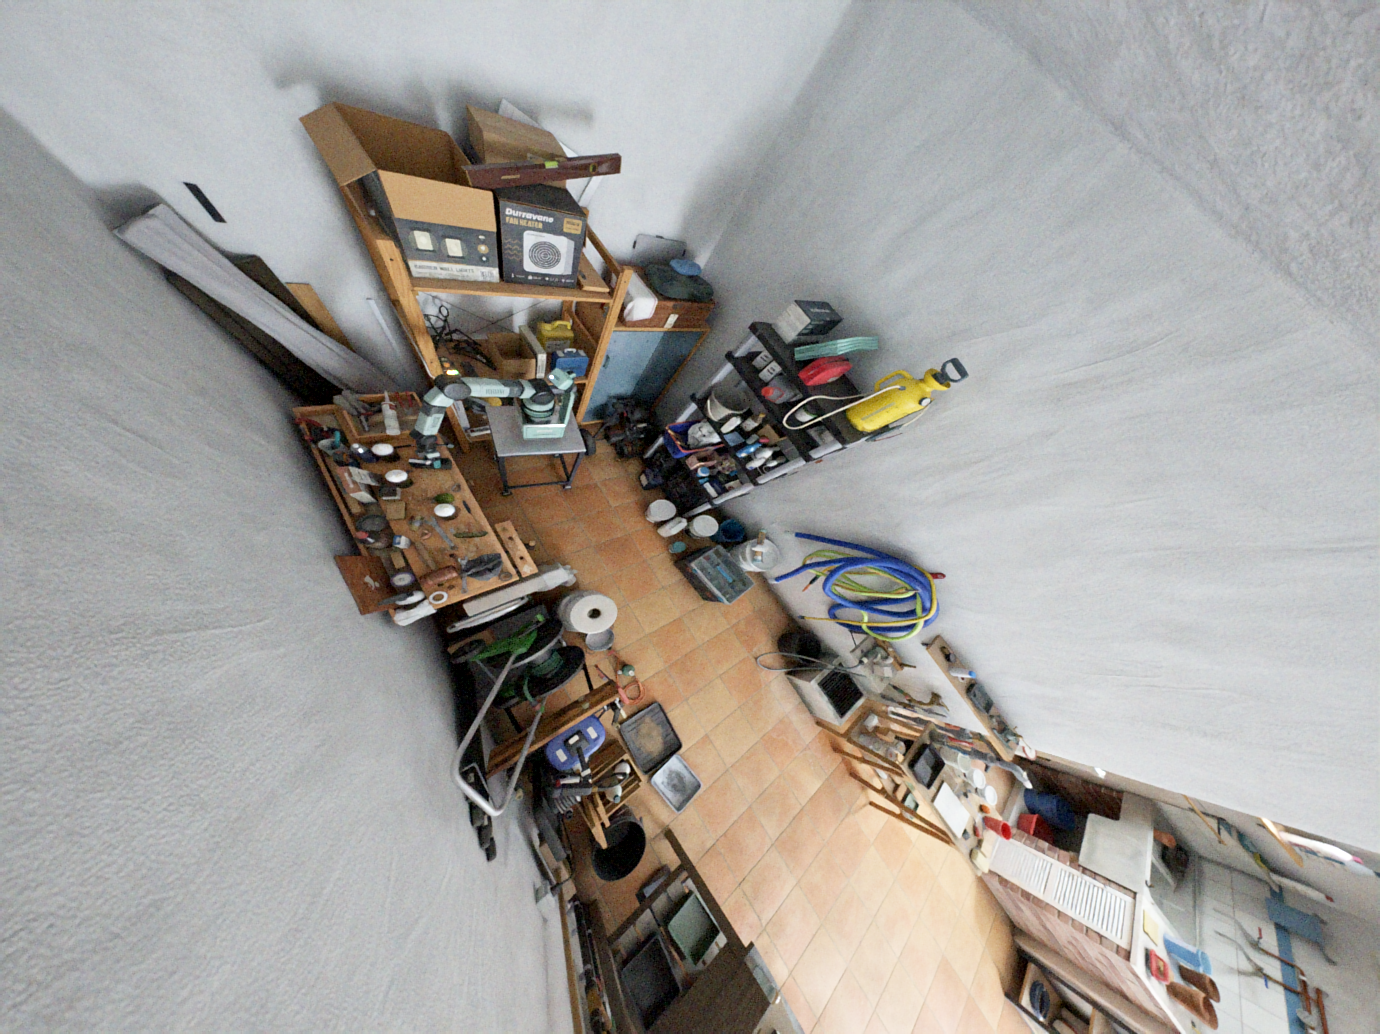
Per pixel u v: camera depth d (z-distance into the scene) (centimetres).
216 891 43.1
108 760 39.7
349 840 65.6
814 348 147.8
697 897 170.0
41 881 31.4
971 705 183.1
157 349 88.5
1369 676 97.5
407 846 79.9
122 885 36.0
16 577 40.7
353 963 54.4
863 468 190.3
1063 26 63.6
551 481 269.2
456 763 103.2
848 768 265.8
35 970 28.8
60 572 45.0
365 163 89.7
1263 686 113.4
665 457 281.2
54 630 41.4
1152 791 271.5
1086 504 127.6
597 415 297.6
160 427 75.5
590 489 279.9
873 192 136.4
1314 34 30.4
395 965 61.2
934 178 121.7
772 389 161.4
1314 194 48.2
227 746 53.3
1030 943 254.6
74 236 81.4
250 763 55.3
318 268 138.1
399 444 160.2
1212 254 88.7
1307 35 31.1
